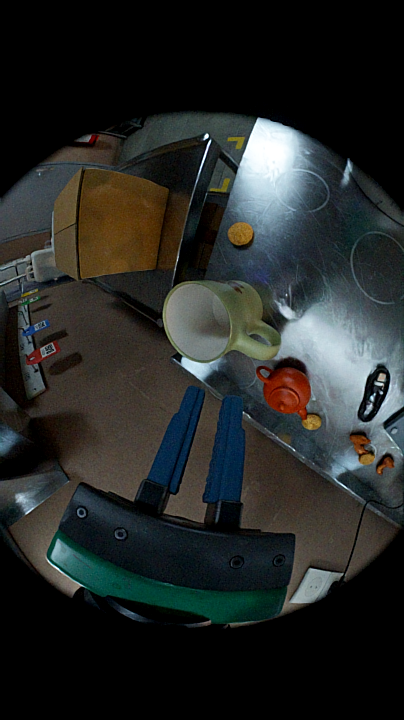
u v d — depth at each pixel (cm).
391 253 5.9
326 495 20.5
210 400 32.9
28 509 8.5
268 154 6.7
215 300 25.8
